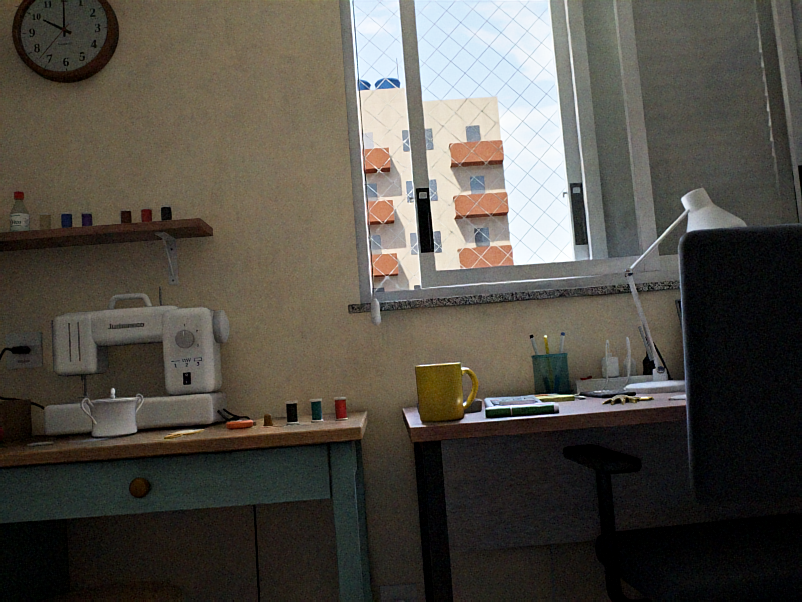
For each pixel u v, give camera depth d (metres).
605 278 1.887
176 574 1.791
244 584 1.792
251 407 1.827
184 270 1.851
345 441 1.354
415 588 1.793
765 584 1.211
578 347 1.858
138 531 1.797
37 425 1.812
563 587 1.809
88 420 1.633
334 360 1.841
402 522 1.813
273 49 1.902
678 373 1.858
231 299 1.848
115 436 1.505
